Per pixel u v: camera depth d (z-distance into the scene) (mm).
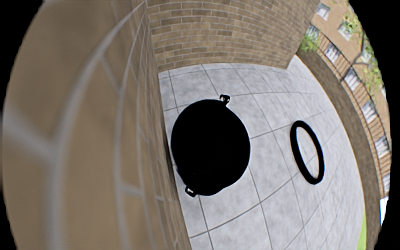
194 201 709
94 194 54
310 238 565
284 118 1031
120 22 111
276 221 658
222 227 654
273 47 1146
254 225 655
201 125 745
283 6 581
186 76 1145
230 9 717
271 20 787
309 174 716
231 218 676
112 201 73
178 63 1157
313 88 1572
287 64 1448
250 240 618
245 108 1019
